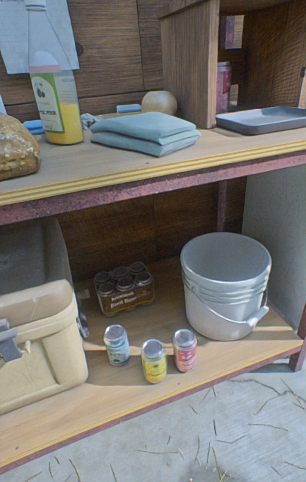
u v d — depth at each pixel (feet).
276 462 2.560
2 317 1.928
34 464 2.676
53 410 2.511
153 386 2.630
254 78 2.610
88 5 2.614
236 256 3.313
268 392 3.072
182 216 4.083
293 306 3.385
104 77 2.924
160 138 1.501
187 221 4.155
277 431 2.758
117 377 2.730
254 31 2.481
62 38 2.577
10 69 2.561
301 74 2.134
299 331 2.967
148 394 2.570
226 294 2.583
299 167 2.802
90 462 2.651
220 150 1.593
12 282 2.100
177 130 1.569
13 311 1.936
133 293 3.310
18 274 2.178
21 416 2.490
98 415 2.448
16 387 2.380
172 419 2.908
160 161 1.491
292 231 3.106
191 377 2.679
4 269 2.245
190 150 1.632
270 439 2.707
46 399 2.598
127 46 2.862
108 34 2.763
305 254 3.002
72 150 1.814
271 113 2.291
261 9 2.339
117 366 2.829
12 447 2.298
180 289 3.709
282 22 2.193
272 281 3.666
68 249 3.731
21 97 2.772
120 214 3.738
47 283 2.063
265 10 2.322
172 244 4.263
